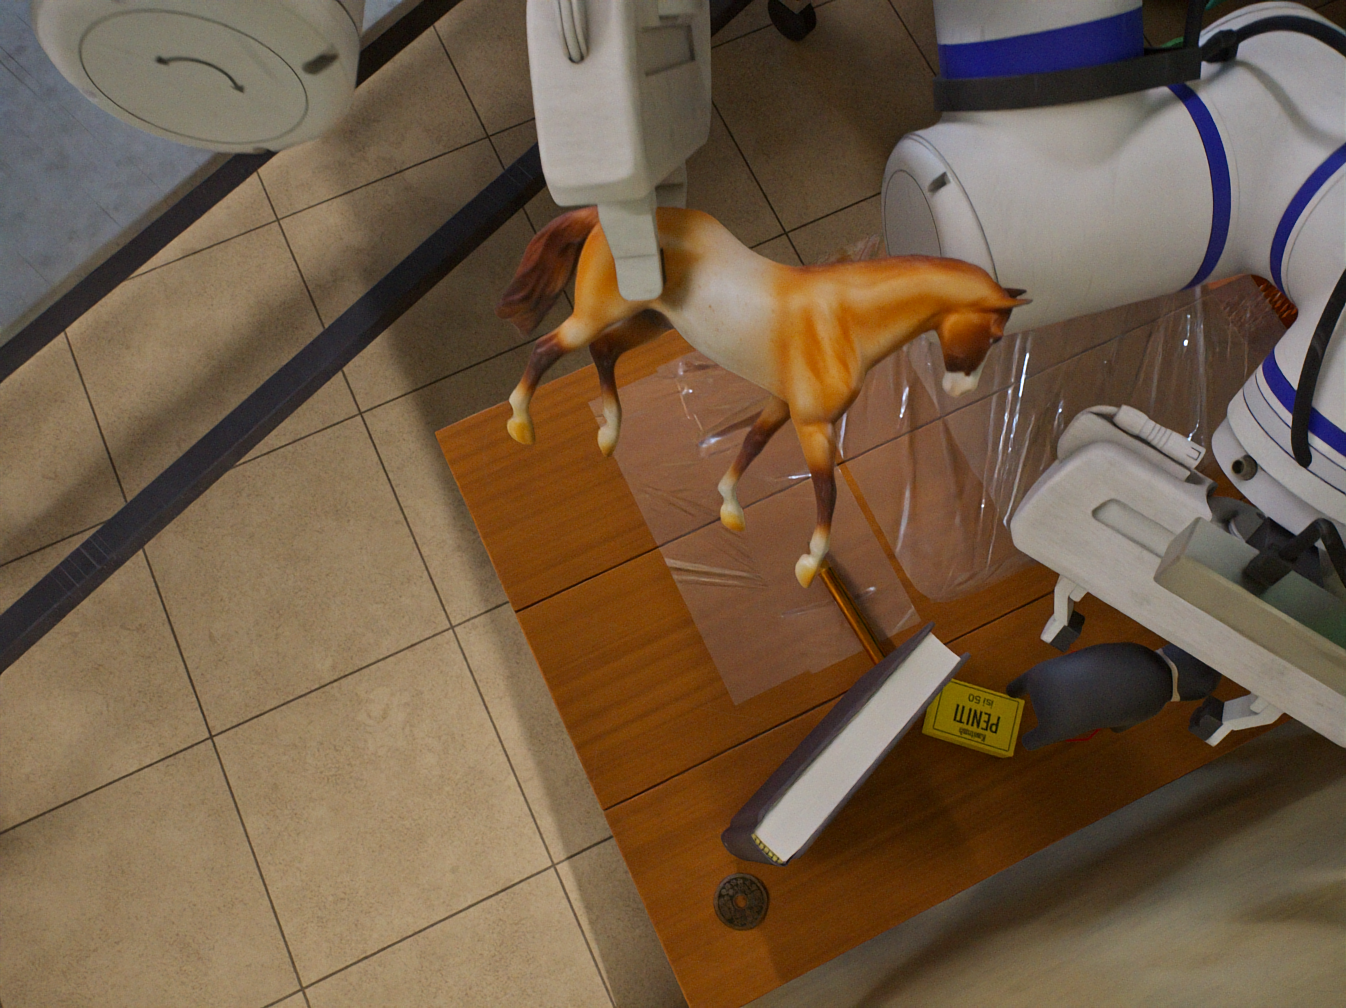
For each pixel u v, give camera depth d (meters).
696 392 0.887
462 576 1.405
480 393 1.471
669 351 0.897
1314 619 0.470
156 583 1.396
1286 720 0.827
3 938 1.282
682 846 0.795
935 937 0.996
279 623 1.385
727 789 0.806
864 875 0.792
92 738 1.344
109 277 0.904
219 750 1.342
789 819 0.589
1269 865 0.714
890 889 0.789
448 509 1.428
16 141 0.896
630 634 0.835
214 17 0.354
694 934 0.779
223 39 0.364
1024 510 0.592
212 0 0.349
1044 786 0.810
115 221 0.879
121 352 1.478
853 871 0.792
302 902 1.298
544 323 1.500
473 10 1.631
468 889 1.305
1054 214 0.493
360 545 1.413
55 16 0.357
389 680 1.368
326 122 0.408
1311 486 0.491
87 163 0.892
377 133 1.573
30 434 1.445
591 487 0.865
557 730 1.356
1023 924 0.882
